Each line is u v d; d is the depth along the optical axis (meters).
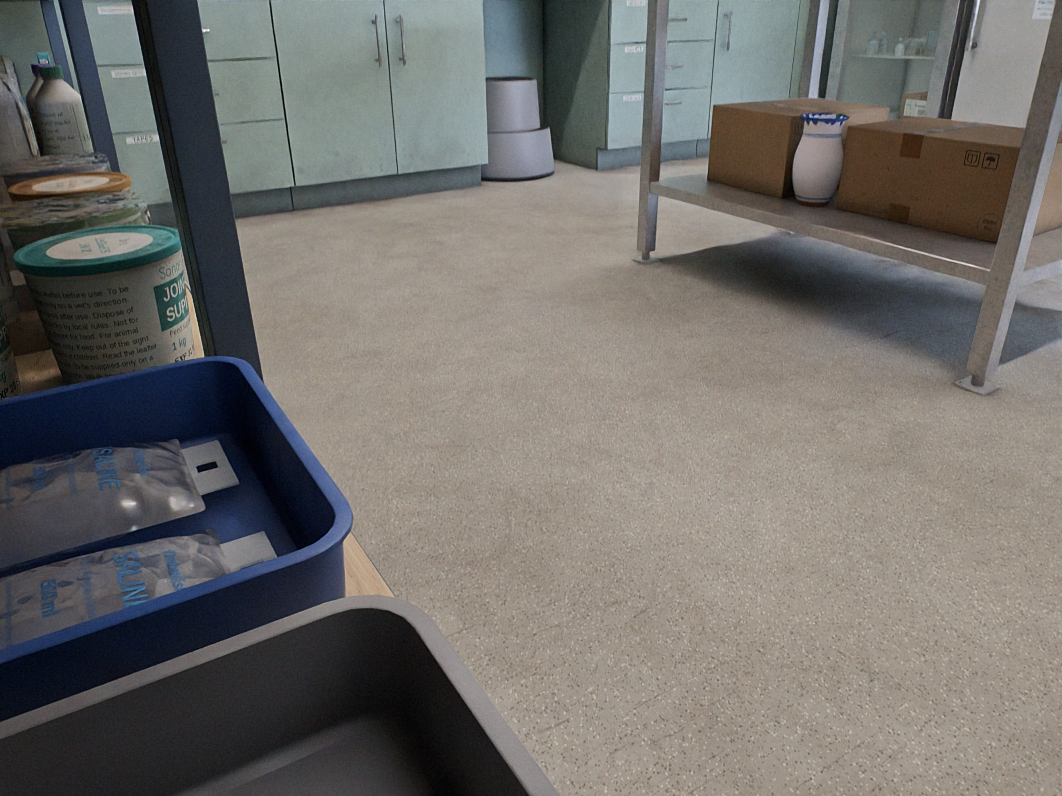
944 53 3.192
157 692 0.310
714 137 2.088
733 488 1.183
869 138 1.714
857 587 0.976
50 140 1.478
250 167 2.696
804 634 0.904
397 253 2.361
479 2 2.901
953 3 3.110
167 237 0.719
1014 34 2.967
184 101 0.556
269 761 0.347
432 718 0.337
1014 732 0.774
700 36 3.487
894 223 1.706
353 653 0.354
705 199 1.973
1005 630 0.903
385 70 2.814
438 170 3.143
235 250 0.614
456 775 0.324
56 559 0.482
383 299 1.984
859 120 1.967
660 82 2.034
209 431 0.614
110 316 0.667
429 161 3.035
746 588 0.978
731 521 1.107
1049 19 2.850
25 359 0.779
